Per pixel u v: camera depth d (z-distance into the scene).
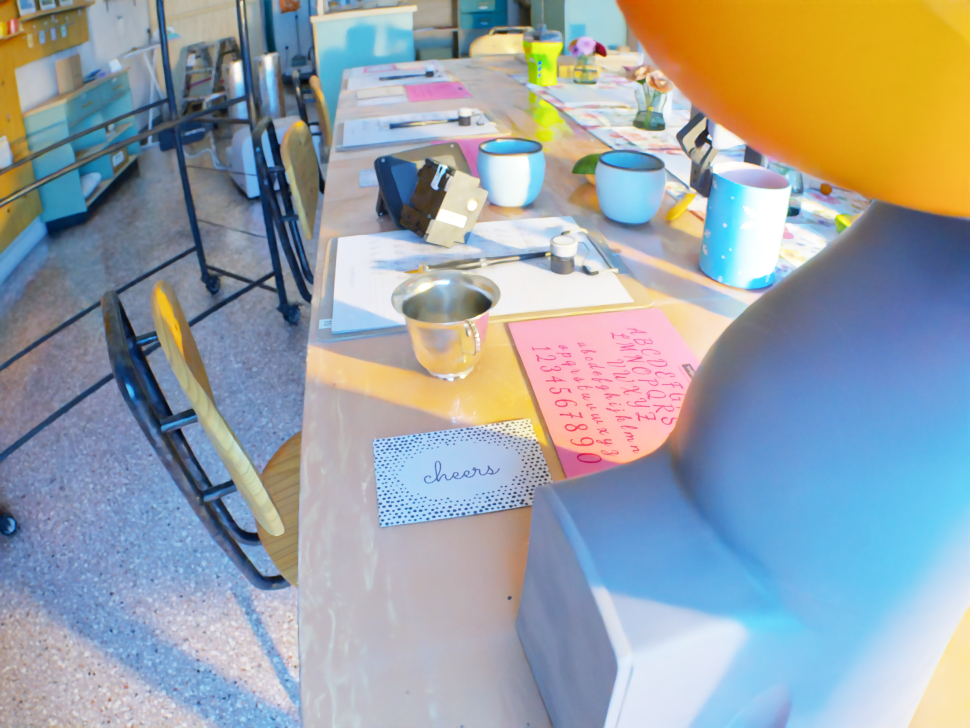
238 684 1.042
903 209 0.196
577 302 0.642
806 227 0.829
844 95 0.100
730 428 0.208
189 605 1.186
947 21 0.073
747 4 0.097
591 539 0.218
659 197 0.788
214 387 1.814
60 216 3.079
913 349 0.168
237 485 0.606
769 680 0.203
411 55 3.268
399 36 3.187
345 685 0.320
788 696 0.204
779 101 0.113
